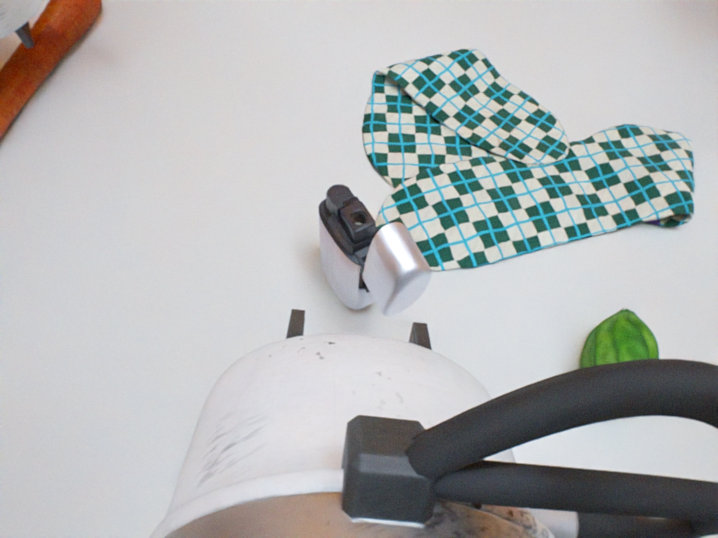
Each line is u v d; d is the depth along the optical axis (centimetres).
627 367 5.1
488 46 31.4
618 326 20.0
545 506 6.4
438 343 22.1
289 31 31.4
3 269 22.9
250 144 26.9
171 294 22.7
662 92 30.3
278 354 11.5
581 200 25.5
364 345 11.6
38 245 23.6
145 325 22.0
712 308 23.3
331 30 31.6
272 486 7.0
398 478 6.3
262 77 29.4
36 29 27.5
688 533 10.9
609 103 29.5
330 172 26.2
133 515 18.3
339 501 6.6
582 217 25.1
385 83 29.0
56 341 21.4
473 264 23.7
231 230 24.4
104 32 31.0
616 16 33.7
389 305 16.6
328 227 19.3
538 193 25.4
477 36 31.9
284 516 6.5
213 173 26.0
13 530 17.8
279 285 23.1
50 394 20.3
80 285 22.7
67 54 30.0
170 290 22.8
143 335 21.7
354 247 18.3
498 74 29.7
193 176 25.8
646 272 24.1
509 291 23.4
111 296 22.5
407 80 28.1
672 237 25.2
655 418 20.8
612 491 6.3
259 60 30.0
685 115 29.4
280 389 10.4
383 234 15.6
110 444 19.5
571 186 25.8
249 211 24.9
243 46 30.6
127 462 19.2
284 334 22.0
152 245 23.8
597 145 27.2
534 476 6.4
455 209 24.6
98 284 22.8
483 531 6.7
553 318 22.8
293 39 31.0
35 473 18.8
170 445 19.6
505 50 31.3
